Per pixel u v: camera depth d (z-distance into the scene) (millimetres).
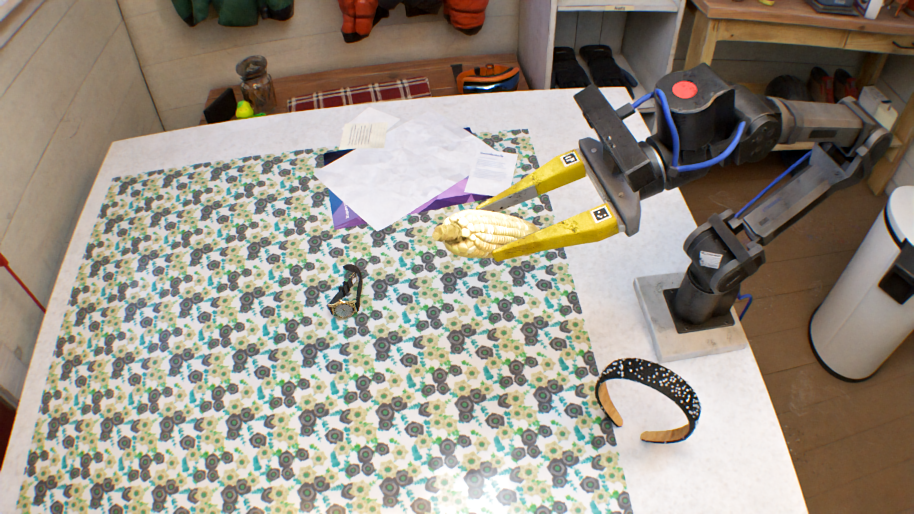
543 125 1187
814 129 589
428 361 846
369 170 1104
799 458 1467
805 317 1778
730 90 495
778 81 1908
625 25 1897
